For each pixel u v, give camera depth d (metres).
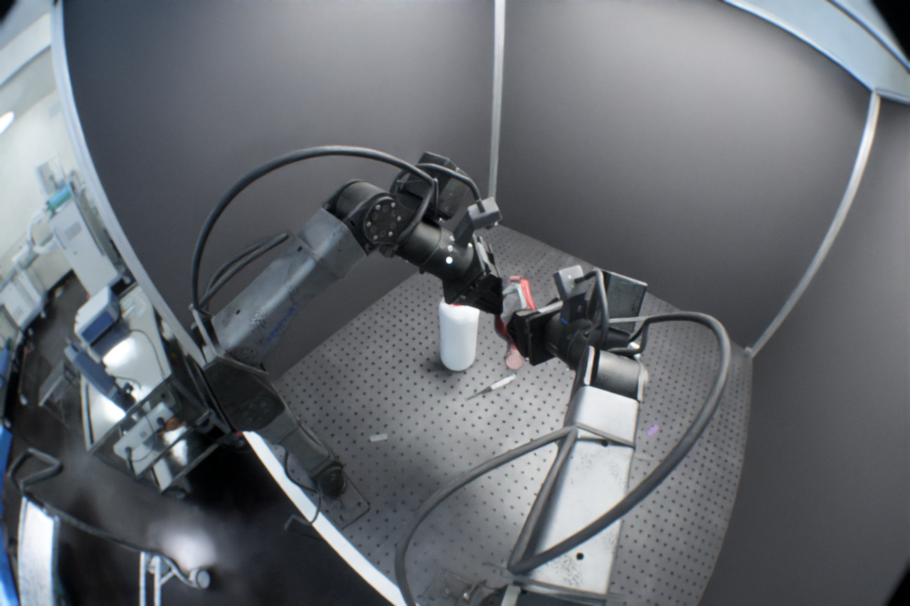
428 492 0.603
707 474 0.552
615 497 0.189
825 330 0.388
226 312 0.285
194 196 0.428
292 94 0.472
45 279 2.458
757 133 0.465
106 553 0.805
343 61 0.506
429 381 0.783
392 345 0.862
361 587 1.036
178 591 0.833
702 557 0.418
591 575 0.147
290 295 0.287
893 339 0.142
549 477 0.191
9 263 1.656
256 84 0.408
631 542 0.484
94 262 2.072
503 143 1.034
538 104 0.860
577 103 0.779
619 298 0.310
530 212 1.141
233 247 0.539
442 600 0.436
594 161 0.863
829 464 0.230
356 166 0.683
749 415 0.633
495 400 0.743
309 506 0.568
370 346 0.861
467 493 0.594
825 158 0.333
